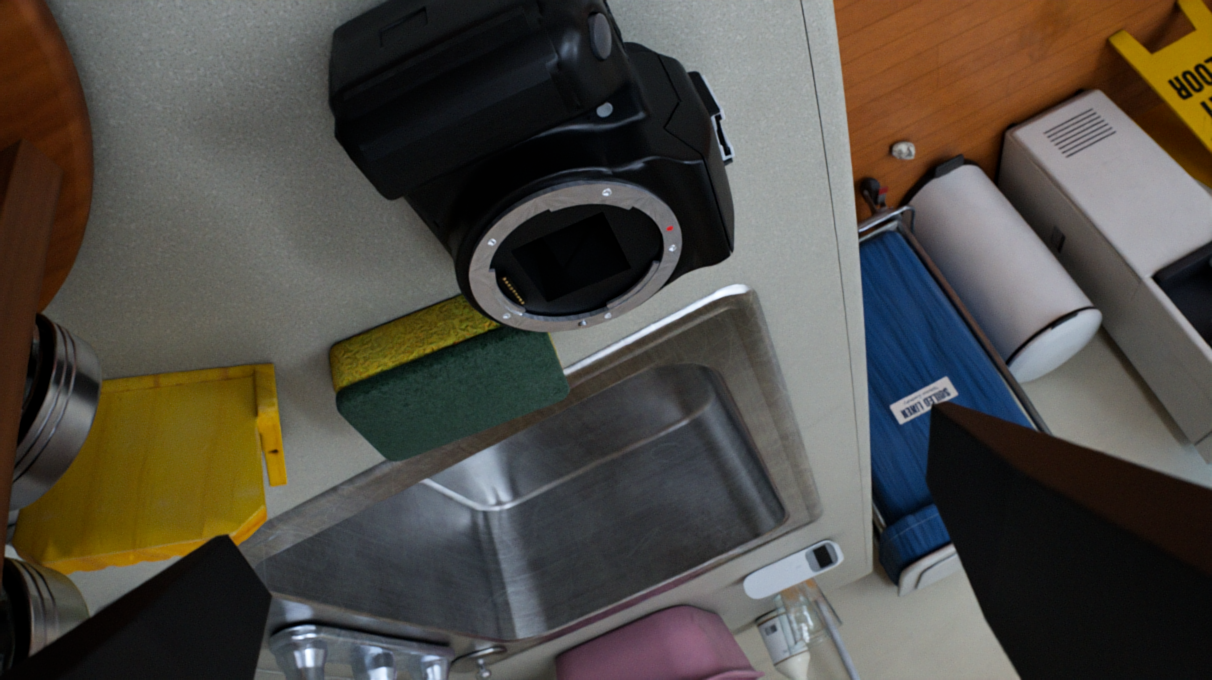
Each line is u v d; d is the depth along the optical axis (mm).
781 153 305
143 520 228
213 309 267
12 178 158
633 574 852
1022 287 1691
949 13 1455
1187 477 1645
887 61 1523
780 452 601
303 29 193
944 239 1864
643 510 877
